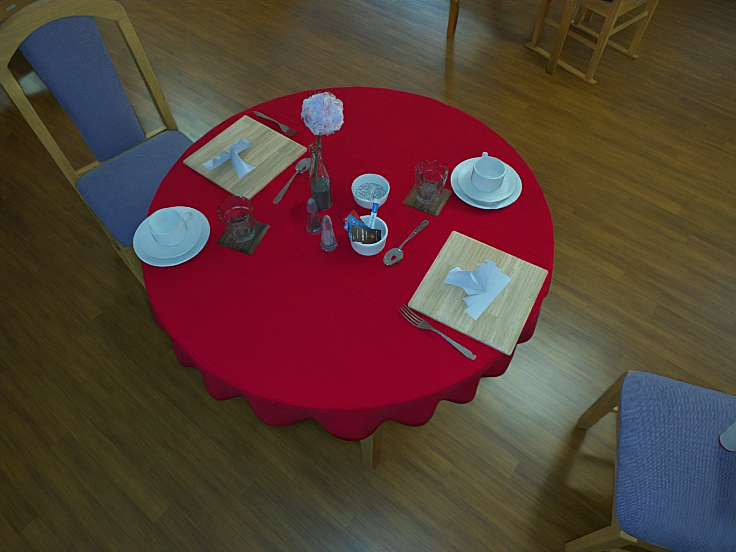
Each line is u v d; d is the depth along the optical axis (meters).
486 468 1.671
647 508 1.158
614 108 2.714
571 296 2.046
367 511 1.600
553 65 2.843
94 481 1.651
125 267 2.138
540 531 1.563
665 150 2.528
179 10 3.305
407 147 1.448
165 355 1.908
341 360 1.078
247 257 1.232
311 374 1.060
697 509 1.148
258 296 1.169
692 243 2.195
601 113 2.691
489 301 1.143
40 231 2.252
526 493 1.626
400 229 1.279
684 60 2.968
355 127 1.498
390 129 1.492
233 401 1.806
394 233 1.272
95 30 1.618
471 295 1.116
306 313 1.143
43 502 1.613
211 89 2.822
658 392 1.314
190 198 1.342
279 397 1.032
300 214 1.308
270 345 1.099
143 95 2.797
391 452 1.703
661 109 2.710
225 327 1.124
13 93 1.546
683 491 1.169
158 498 1.622
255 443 1.722
